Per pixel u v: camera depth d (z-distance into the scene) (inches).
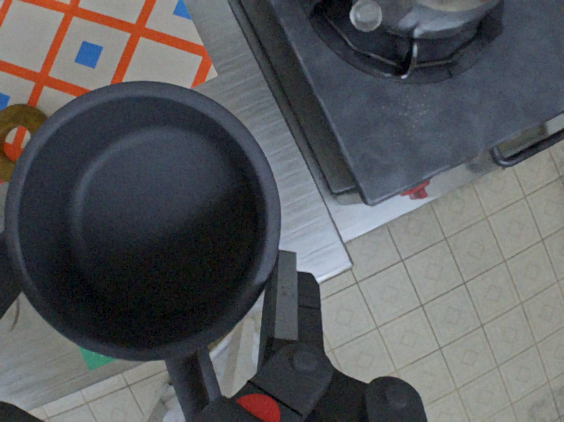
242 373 31.15
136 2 17.41
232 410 2.74
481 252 50.84
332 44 17.56
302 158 17.51
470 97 17.71
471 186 50.98
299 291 4.54
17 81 17.26
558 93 17.79
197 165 5.90
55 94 17.28
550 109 17.77
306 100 19.87
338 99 17.61
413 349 50.48
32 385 17.07
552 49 17.83
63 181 5.26
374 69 17.57
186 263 5.83
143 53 17.37
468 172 25.08
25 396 17.06
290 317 3.94
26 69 17.28
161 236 5.82
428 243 50.75
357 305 50.47
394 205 24.97
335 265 17.39
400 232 50.72
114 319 5.08
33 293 4.19
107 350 4.23
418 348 50.49
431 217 50.82
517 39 17.80
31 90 17.26
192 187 5.88
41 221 4.82
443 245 50.78
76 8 17.36
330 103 17.60
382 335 50.45
